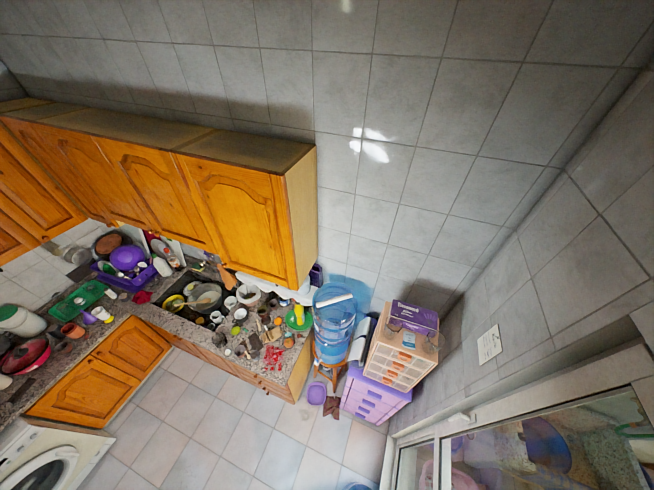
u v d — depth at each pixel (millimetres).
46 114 1190
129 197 1234
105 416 1888
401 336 1023
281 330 1699
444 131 753
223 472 1796
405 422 1576
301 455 1873
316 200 1131
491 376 770
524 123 667
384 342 1003
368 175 955
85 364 1635
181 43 881
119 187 1221
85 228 1890
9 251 1350
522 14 541
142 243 2047
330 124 874
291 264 1083
